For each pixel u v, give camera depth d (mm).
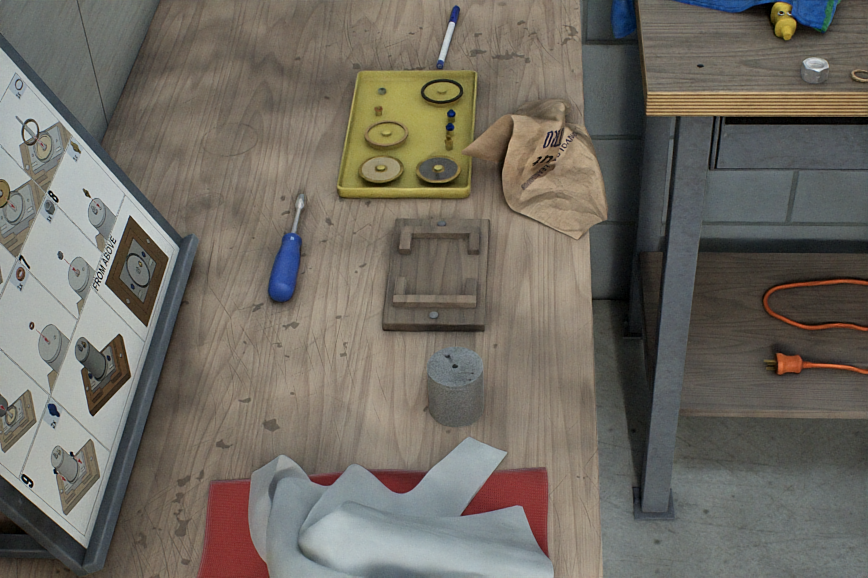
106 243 1397
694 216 1913
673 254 1962
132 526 1264
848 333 2363
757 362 2319
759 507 2364
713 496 2386
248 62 1860
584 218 1574
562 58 1836
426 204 1609
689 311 2035
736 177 2551
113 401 1316
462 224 1559
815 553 2286
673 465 2442
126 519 1271
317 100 1784
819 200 2576
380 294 1493
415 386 1386
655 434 2222
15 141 1321
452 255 1519
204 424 1357
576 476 1288
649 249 2546
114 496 1244
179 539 1251
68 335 1290
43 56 1526
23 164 1320
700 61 1781
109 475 1272
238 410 1370
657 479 2297
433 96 1760
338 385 1391
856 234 2626
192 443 1339
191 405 1378
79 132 1425
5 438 1165
